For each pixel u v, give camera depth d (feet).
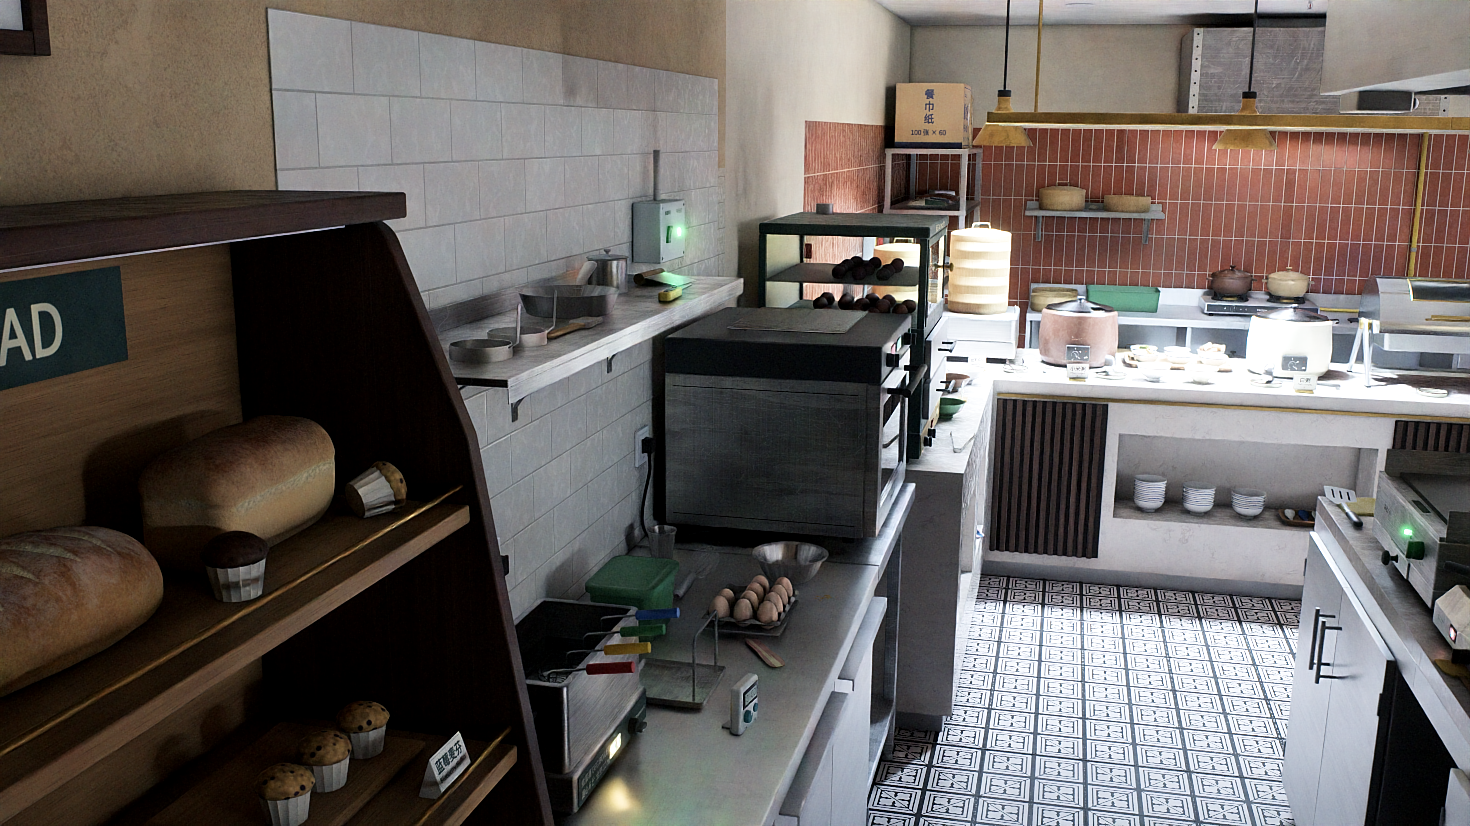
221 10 5.012
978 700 14.331
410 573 5.152
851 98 19.588
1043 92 25.786
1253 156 25.080
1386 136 24.424
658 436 10.966
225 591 3.942
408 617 5.197
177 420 4.805
